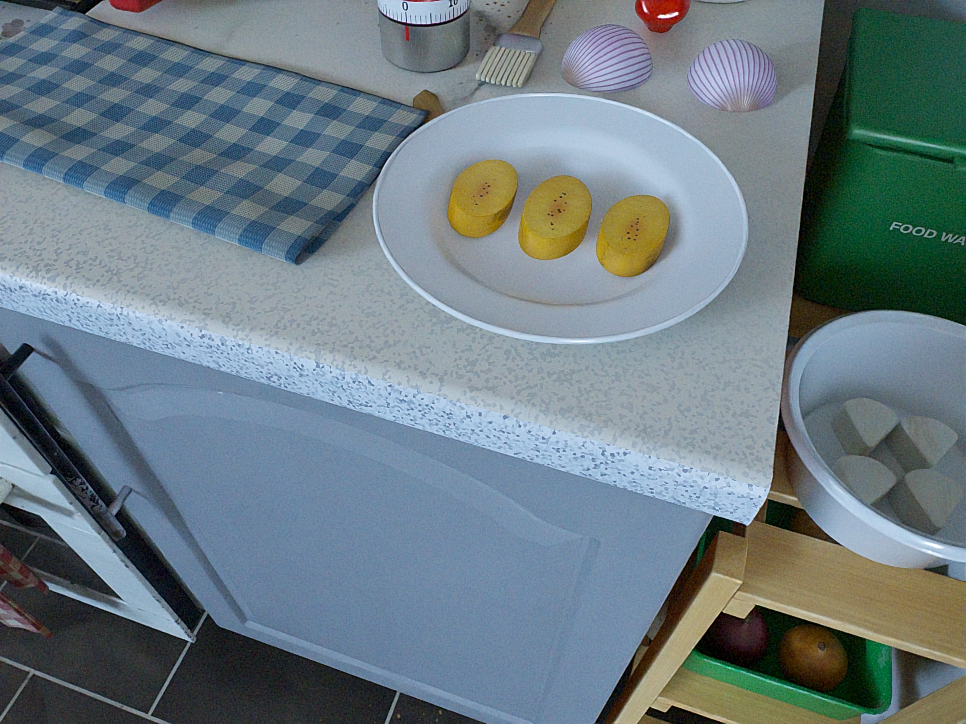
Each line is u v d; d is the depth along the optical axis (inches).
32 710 43.85
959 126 21.43
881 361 23.77
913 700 31.70
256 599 34.16
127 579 35.10
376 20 22.04
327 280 15.62
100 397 23.05
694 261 15.12
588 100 18.24
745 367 14.35
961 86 22.67
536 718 34.97
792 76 20.47
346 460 20.34
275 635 38.45
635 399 13.86
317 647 38.01
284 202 16.59
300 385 15.12
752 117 19.30
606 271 15.54
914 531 18.59
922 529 21.35
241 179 16.97
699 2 22.90
